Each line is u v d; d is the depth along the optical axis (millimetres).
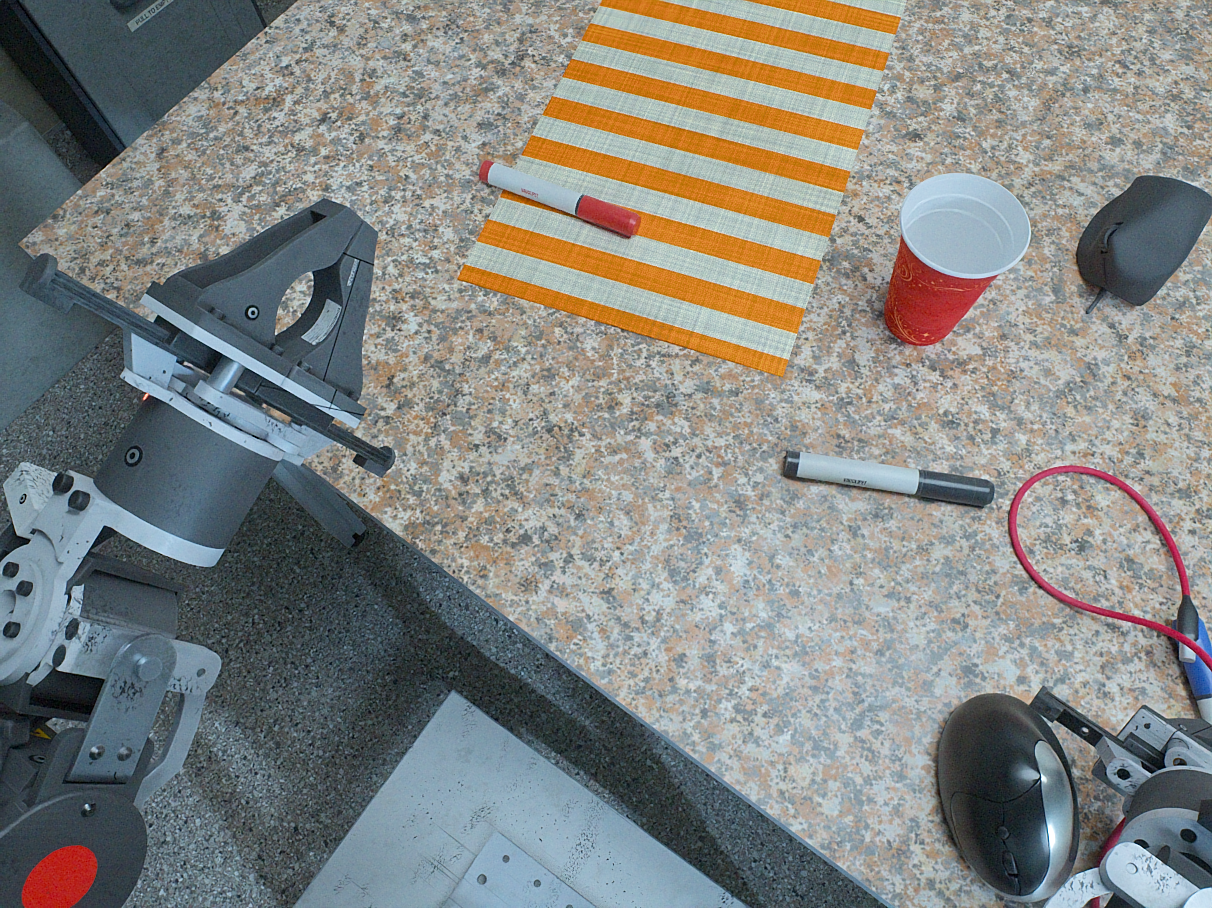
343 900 790
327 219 346
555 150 722
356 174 724
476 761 832
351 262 360
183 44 1489
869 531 584
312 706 1326
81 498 314
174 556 331
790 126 720
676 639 562
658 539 589
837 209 685
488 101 749
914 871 503
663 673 554
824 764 528
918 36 755
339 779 1282
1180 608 531
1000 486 591
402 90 759
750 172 703
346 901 789
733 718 541
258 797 1278
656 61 755
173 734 358
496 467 615
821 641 557
